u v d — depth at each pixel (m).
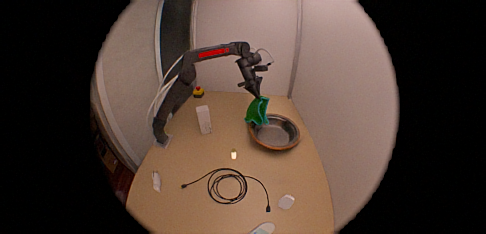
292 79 0.852
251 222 0.219
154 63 0.790
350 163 0.222
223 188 0.327
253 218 0.233
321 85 0.480
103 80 0.218
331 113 0.395
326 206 0.213
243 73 0.504
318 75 0.504
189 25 1.283
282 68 0.841
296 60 0.773
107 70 0.243
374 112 0.151
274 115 0.623
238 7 0.604
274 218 0.227
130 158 0.493
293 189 0.318
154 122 0.384
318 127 0.491
